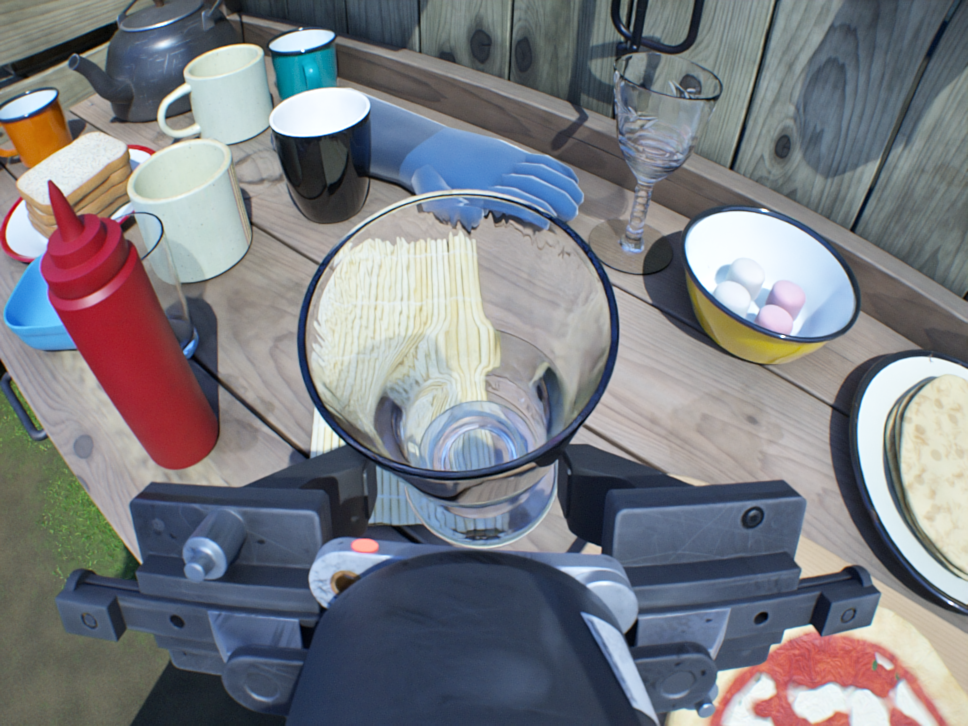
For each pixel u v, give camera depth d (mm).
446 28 621
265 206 548
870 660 278
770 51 433
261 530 115
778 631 117
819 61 411
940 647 286
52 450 1332
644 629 108
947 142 378
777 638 117
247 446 386
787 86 444
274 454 384
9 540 1161
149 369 301
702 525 118
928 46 347
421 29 642
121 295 264
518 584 85
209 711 991
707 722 262
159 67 620
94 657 1022
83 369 419
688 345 457
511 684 63
